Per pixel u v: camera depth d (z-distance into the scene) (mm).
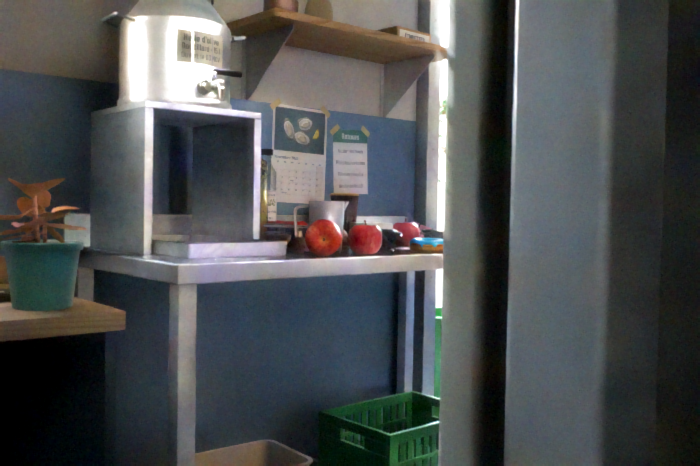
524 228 197
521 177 198
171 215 2027
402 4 2574
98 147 1791
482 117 207
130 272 1544
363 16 2460
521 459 198
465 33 211
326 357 2410
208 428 2134
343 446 2111
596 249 181
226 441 2175
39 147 1800
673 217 279
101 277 1913
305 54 2310
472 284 209
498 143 210
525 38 196
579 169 185
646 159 191
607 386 182
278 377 2288
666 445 282
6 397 1772
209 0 1789
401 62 2457
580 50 184
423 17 2602
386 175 2554
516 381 200
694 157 289
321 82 2355
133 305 1972
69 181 1850
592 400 183
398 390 2575
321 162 2366
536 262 194
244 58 2162
